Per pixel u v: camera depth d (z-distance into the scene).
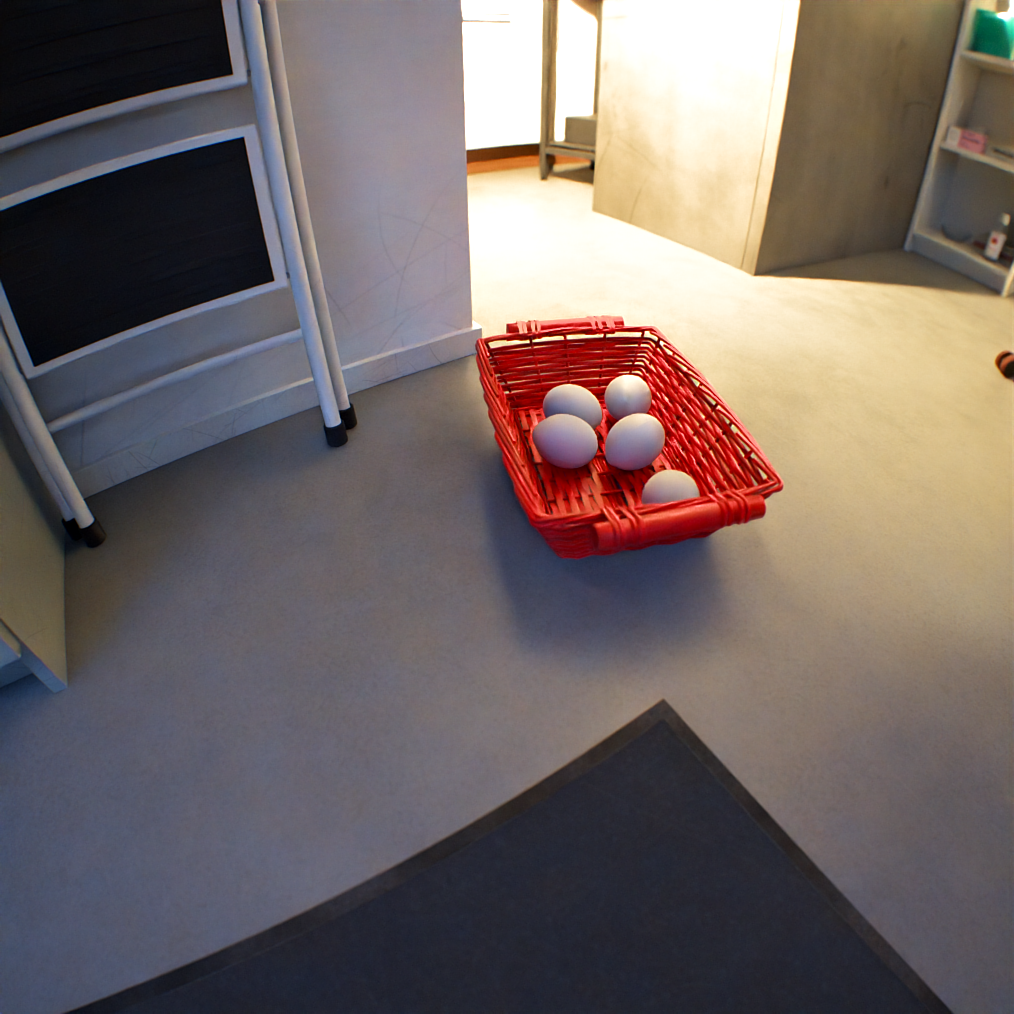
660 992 0.301
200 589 0.564
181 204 0.490
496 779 0.428
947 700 0.456
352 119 0.606
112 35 0.363
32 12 0.310
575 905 0.350
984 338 1.108
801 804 0.400
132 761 0.416
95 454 0.659
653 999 0.298
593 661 0.510
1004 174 1.364
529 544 0.617
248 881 0.355
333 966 0.312
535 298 1.103
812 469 0.715
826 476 0.705
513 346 0.754
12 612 0.406
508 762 0.439
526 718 0.469
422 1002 0.298
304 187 0.584
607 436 0.670
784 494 0.678
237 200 0.521
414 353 0.863
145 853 0.359
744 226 1.215
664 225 1.427
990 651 0.492
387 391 0.845
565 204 1.695
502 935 0.334
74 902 0.318
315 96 0.564
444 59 0.614
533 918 0.343
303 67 0.534
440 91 0.640
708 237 1.321
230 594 0.560
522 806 0.410
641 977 0.310
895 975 0.285
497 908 0.349
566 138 1.866
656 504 0.507
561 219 1.554
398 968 0.314
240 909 0.339
